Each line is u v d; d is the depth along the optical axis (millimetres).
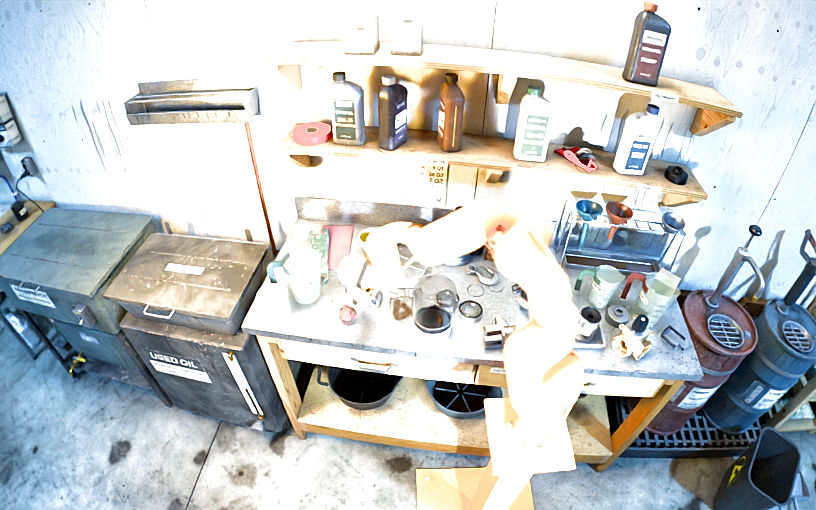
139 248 1637
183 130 1572
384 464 1914
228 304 1424
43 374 2131
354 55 1147
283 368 1631
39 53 1357
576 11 1112
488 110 1378
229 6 1225
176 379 1764
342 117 1297
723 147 1294
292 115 1483
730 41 1052
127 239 1681
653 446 1924
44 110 1554
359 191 1671
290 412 1802
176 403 1953
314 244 1650
